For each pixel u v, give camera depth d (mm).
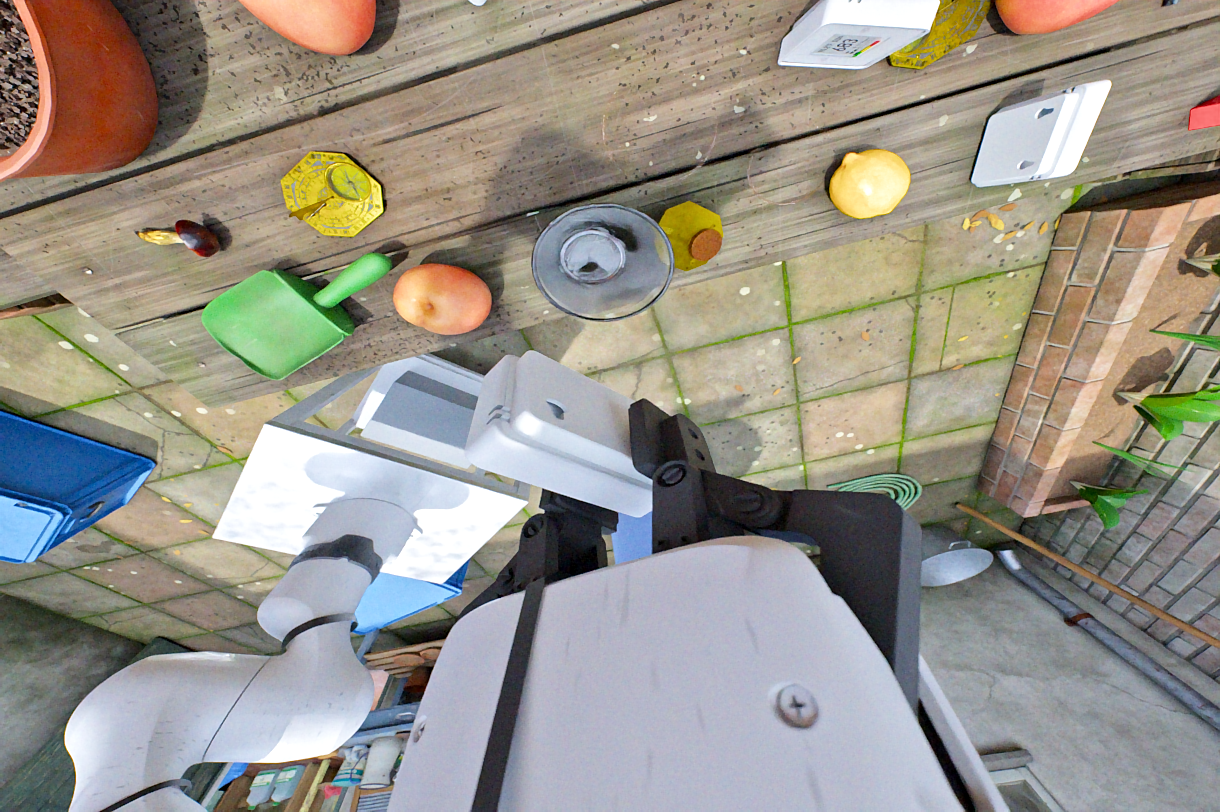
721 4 281
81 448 1317
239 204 333
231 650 2305
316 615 503
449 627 2330
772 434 1574
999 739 1528
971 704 1641
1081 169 365
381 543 647
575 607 82
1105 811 1314
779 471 1711
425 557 804
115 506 1500
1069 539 1871
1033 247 1185
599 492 126
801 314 1262
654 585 74
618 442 127
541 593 91
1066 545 1900
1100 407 1364
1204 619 1472
